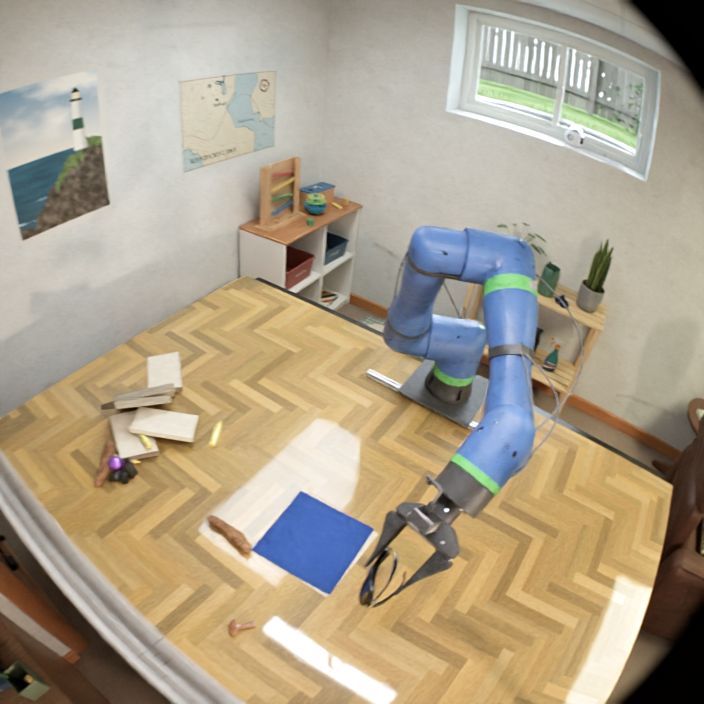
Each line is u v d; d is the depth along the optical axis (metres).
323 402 1.439
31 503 0.401
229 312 1.807
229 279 2.833
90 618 0.318
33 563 1.789
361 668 0.809
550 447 1.284
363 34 2.344
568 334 2.488
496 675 0.757
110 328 2.246
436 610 0.910
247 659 0.827
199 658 0.822
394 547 1.049
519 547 1.023
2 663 0.834
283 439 1.320
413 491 1.180
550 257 2.354
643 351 2.170
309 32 2.351
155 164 2.025
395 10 2.131
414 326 1.220
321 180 3.123
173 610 0.909
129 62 1.642
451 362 1.328
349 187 3.012
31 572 1.751
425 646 0.840
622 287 2.118
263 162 2.602
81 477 1.181
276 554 1.034
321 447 1.299
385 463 1.255
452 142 2.402
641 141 1.806
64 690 0.885
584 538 1.017
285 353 1.620
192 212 2.351
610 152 1.980
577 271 2.276
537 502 1.129
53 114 1.506
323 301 3.343
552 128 2.153
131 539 1.047
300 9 2.197
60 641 1.354
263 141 2.515
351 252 3.218
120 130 1.789
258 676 0.796
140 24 1.571
